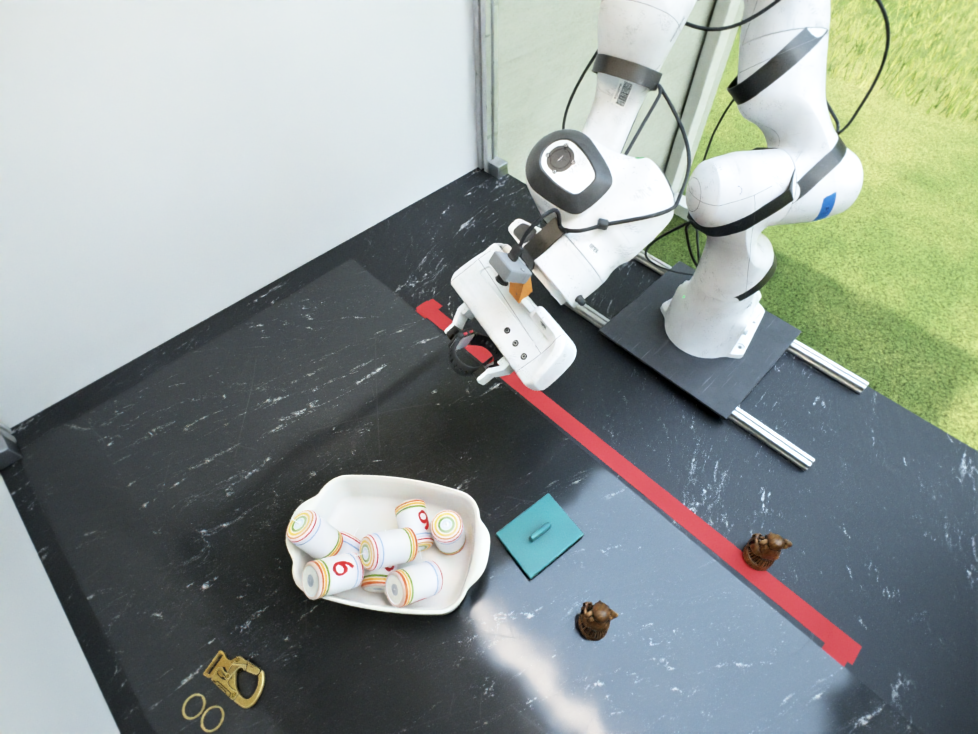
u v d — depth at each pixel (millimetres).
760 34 689
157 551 806
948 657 728
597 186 580
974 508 857
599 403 973
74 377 964
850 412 965
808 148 720
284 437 925
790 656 727
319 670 713
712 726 678
